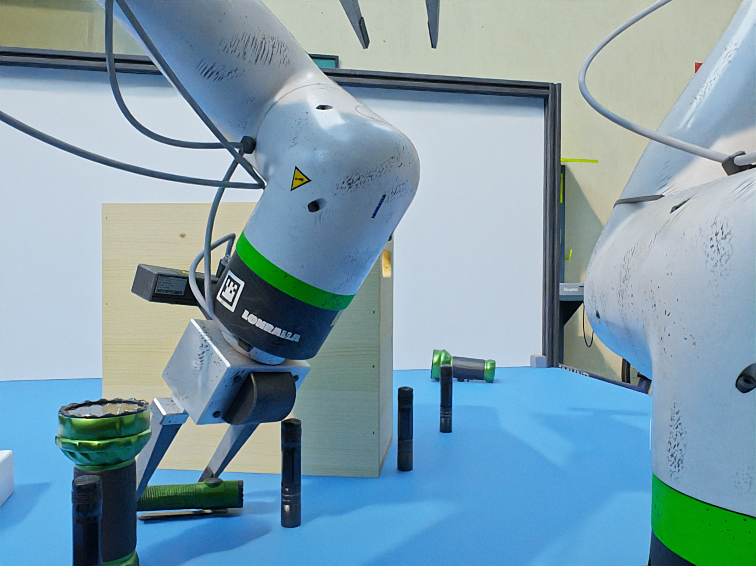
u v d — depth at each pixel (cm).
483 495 66.7
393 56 361.9
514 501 65.0
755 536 28.0
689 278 30.6
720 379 29.0
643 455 81.4
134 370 75.2
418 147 150.3
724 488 28.9
